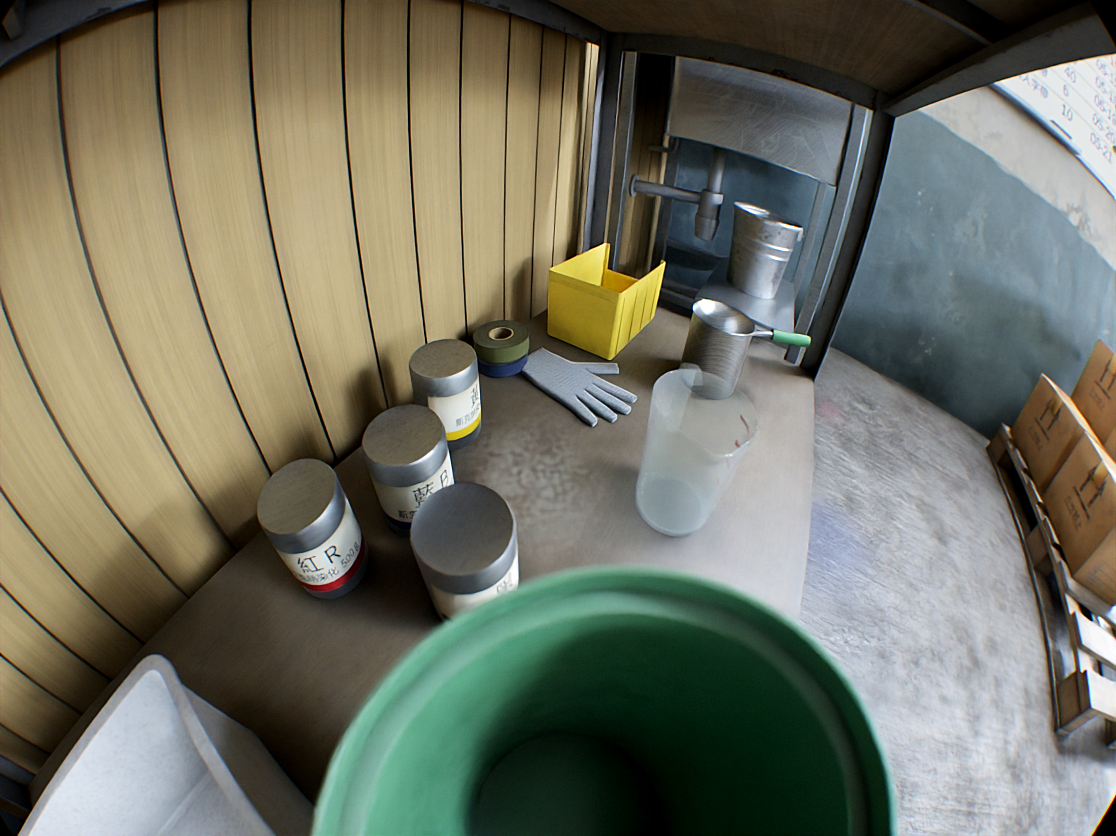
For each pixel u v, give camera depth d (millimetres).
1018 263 621
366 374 531
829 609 534
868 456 830
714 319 665
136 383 238
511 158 616
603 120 731
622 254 1245
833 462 807
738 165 1162
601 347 698
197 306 278
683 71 662
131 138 147
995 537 600
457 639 129
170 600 307
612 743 271
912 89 252
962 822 177
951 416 1027
